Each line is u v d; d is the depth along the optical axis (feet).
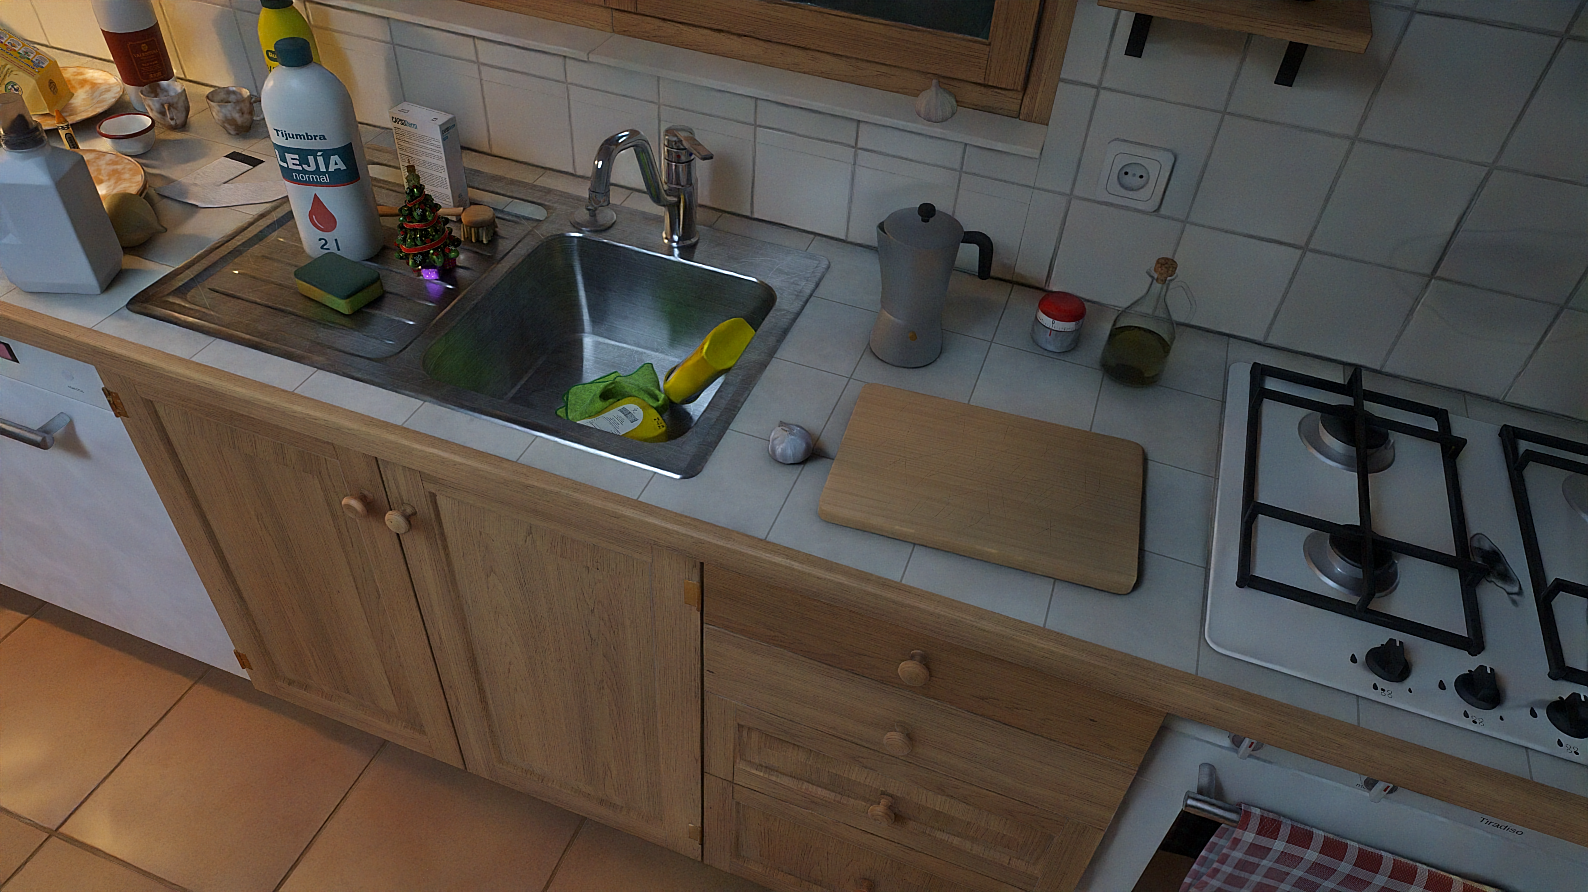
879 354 4.455
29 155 4.089
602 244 5.023
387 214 4.976
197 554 5.277
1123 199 4.491
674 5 4.815
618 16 5.019
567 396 4.998
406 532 4.302
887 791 4.457
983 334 4.648
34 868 5.614
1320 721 3.258
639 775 5.153
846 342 4.546
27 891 5.524
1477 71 3.778
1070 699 3.664
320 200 4.559
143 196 4.933
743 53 4.917
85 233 4.320
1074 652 3.398
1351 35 3.464
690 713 4.602
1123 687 3.408
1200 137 4.255
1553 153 3.858
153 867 5.654
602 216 5.113
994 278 5.021
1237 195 4.350
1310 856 3.615
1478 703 3.283
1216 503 3.933
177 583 5.633
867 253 5.075
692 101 4.951
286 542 4.893
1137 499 3.846
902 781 4.367
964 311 4.768
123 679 6.483
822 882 5.207
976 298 4.850
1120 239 4.649
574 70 5.066
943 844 4.563
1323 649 3.445
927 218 4.090
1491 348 4.387
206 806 5.920
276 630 5.524
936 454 3.959
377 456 4.043
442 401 4.092
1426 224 4.166
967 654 3.703
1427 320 4.405
